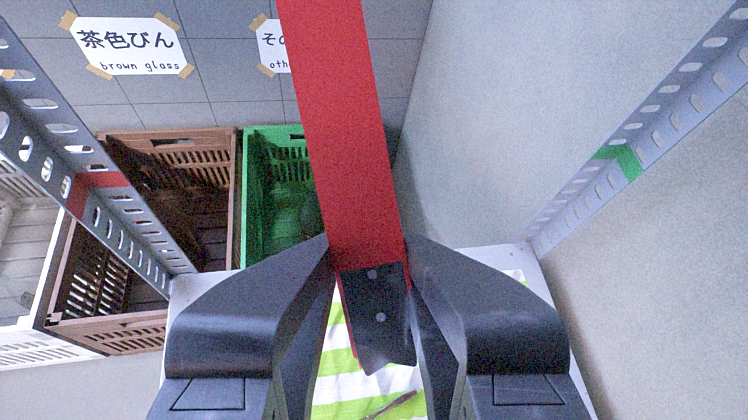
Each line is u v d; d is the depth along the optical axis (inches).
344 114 4.39
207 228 51.87
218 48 37.17
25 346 36.14
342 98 4.36
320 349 4.50
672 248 14.10
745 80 10.25
